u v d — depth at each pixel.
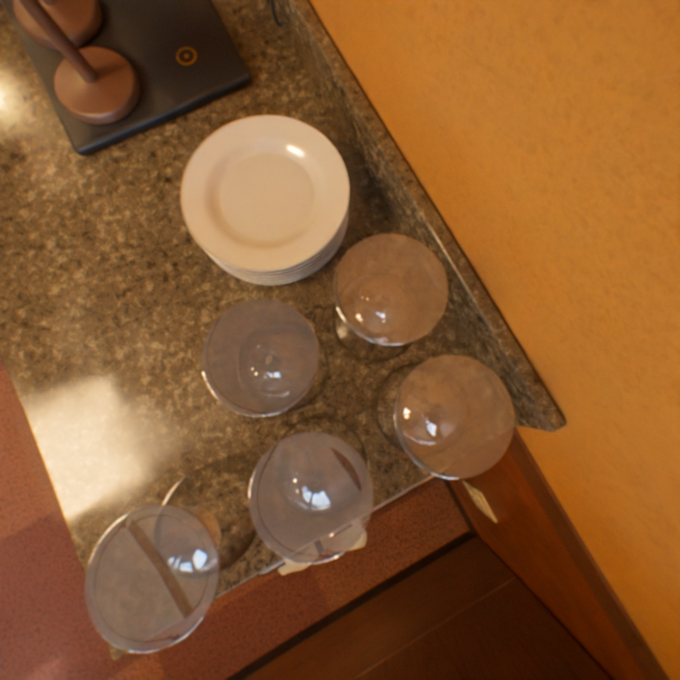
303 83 0.467
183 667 1.152
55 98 0.444
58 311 0.418
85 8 0.447
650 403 0.232
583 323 0.252
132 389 0.404
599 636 0.547
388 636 0.906
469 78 0.240
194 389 0.404
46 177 0.445
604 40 0.159
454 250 0.357
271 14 0.484
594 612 0.508
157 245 0.431
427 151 0.332
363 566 1.196
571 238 0.226
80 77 0.428
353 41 0.359
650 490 0.274
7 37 0.476
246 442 0.395
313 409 0.400
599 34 0.160
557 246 0.240
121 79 0.431
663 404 0.223
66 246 0.431
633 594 0.383
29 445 1.260
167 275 0.425
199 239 0.365
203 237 0.366
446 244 0.358
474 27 0.218
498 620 0.783
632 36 0.150
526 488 0.514
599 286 0.224
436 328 0.415
